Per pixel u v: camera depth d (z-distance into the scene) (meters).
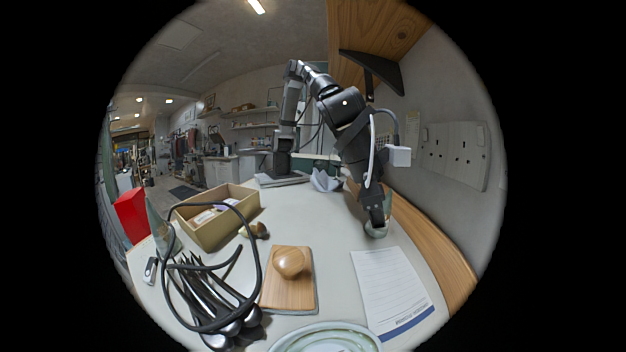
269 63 1.504
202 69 1.077
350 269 0.118
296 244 0.168
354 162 0.162
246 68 1.548
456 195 0.067
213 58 0.916
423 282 0.054
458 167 0.055
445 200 0.091
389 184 0.302
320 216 0.251
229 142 2.250
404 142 0.224
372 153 0.108
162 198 1.332
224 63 1.180
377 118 0.386
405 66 0.128
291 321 0.053
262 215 0.239
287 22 0.528
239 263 0.117
